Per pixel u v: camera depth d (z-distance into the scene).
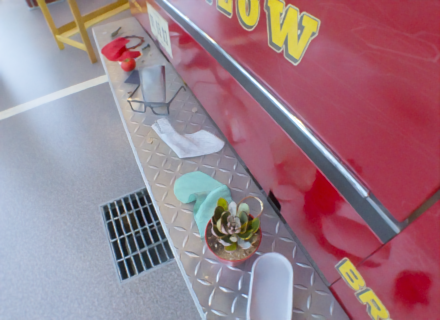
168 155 0.696
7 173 1.328
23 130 1.548
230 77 0.546
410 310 0.294
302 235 0.509
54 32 2.106
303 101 0.358
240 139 0.627
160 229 1.366
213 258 0.523
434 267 0.244
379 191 0.286
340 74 0.278
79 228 1.122
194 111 0.789
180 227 0.567
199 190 0.623
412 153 0.229
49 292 0.943
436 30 0.171
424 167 0.222
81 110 1.645
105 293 0.947
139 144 0.724
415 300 0.282
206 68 0.655
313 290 0.475
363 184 0.307
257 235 0.436
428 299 0.263
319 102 0.328
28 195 1.235
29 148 1.445
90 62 2.042
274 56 0.378
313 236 0.470
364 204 0.317
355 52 0.247
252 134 0.554
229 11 0.441
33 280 0.971
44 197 1.227
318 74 0.310
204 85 0.718
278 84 0.398
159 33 0.969
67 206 1.194
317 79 0.315
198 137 0.729
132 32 1.195
